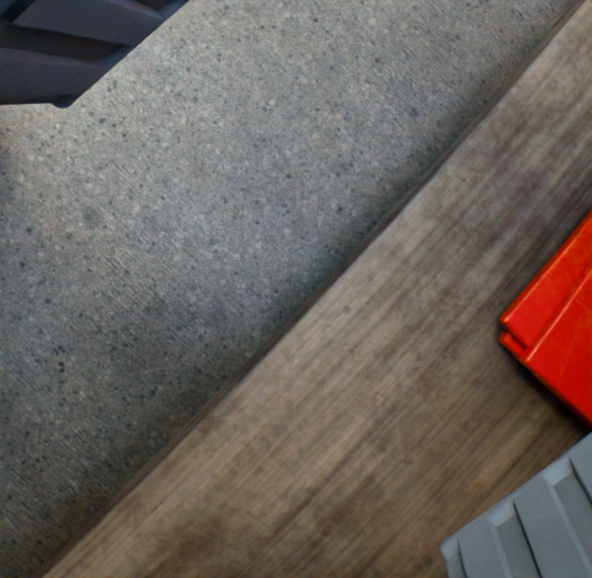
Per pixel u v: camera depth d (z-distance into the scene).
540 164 0.448
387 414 0.422
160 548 0.399
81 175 0.581
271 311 0.589
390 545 0.415
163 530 0.400
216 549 0.403
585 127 0.454
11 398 0.558
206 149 0.595
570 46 0.458
